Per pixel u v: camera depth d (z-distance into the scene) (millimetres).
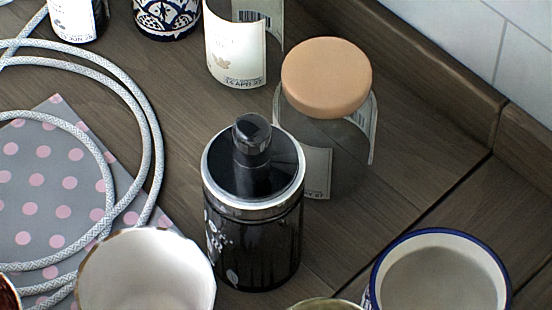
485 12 921
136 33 1072
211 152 866
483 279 896
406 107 1031
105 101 1035
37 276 947
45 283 933
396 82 1044
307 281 950
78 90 1041
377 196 988
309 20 1078
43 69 1052
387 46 1023
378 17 1010
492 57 948
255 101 1035
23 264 945
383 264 859
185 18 1046
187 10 1039
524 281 950
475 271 896
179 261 887
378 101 1035
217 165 860
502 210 981
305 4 1076
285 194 854
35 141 1010
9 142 1009
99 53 1061
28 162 999
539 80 922
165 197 988
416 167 1002
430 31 986
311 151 929
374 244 966
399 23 1005
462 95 987
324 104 897
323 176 953
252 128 829
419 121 1024
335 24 1061
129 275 907
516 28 906
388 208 982
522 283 949
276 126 883
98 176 992
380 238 969
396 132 1019
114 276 898
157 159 999
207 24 987
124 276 905
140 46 1064
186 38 1069
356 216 979
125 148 1012
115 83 1037
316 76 909
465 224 975
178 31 1055
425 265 915
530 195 988
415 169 1001
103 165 990
